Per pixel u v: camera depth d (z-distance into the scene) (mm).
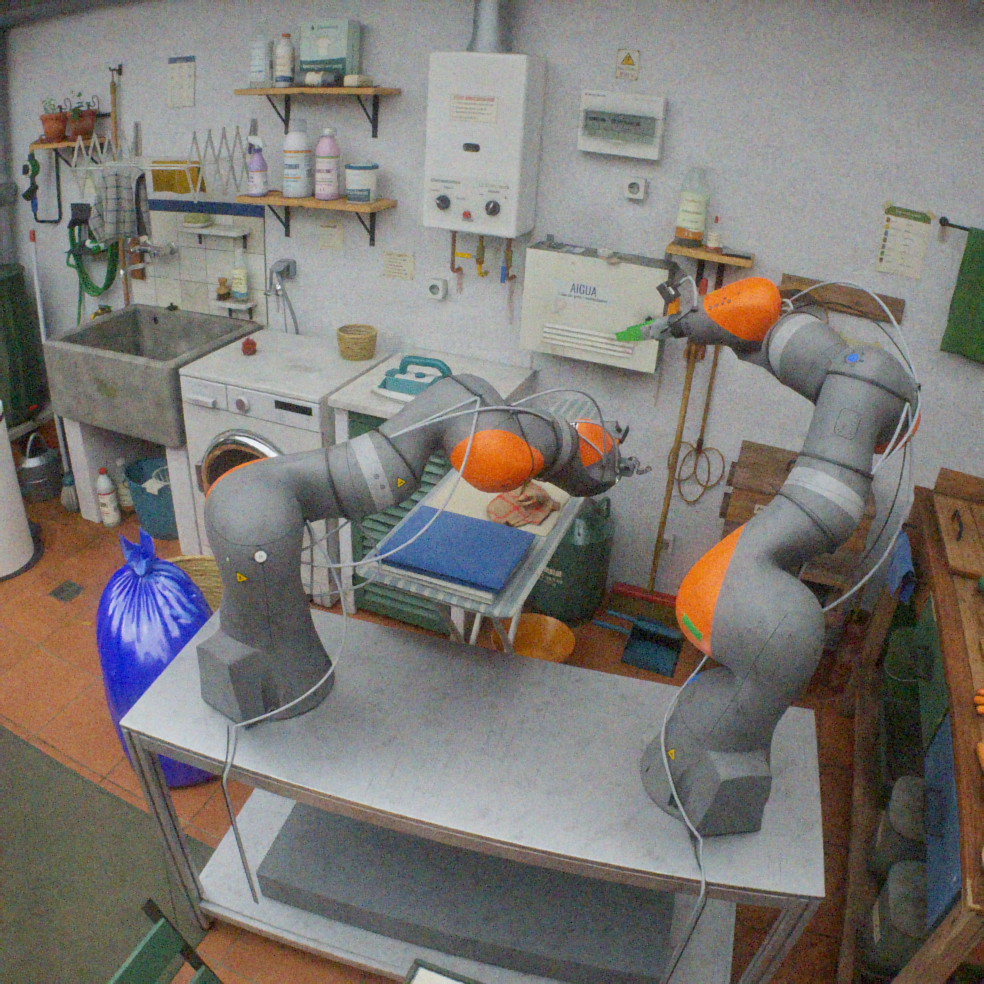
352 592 2854
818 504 1148
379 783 1305
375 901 1607
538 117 2367
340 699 1477
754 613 1107
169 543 3214
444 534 1706
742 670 1137
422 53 2450
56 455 3440
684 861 1192
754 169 2263
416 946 1612
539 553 1748
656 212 2434
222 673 1342
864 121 2073
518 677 1570
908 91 1980
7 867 1750
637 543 2990
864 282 2287
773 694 1130
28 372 3398
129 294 3364
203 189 2742
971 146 1976
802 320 1355
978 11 1785
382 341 3002
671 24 2147
